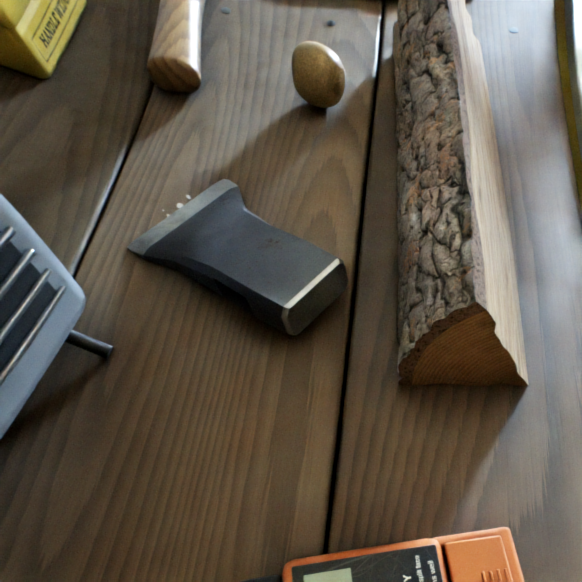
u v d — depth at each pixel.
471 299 0.272
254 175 0.440
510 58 0.527
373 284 0.385
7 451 0.317
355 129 0.472
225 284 0.348
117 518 0.298
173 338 0.358
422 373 0.330
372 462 0.316
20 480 0.308
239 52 0.524
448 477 0.312
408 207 0.360
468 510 0.303
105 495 0.304
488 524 0.299
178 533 0.294
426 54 0.402
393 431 0.327
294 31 0.543
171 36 0.480
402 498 0.306
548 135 0.471
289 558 0.288
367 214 0.420
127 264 0.390
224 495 0.305
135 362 0.348
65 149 0.448
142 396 0.336
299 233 0.408
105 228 0.407
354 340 0.360
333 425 0.328
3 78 0.479
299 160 0.450
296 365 0.349
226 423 0.328
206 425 0.327
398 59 0.467
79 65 0.498
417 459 0.318
